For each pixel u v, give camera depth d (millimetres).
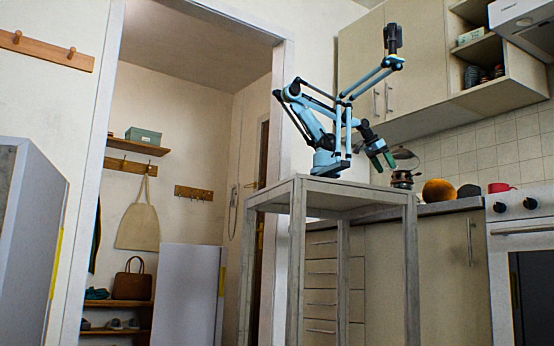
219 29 3603
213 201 4442
